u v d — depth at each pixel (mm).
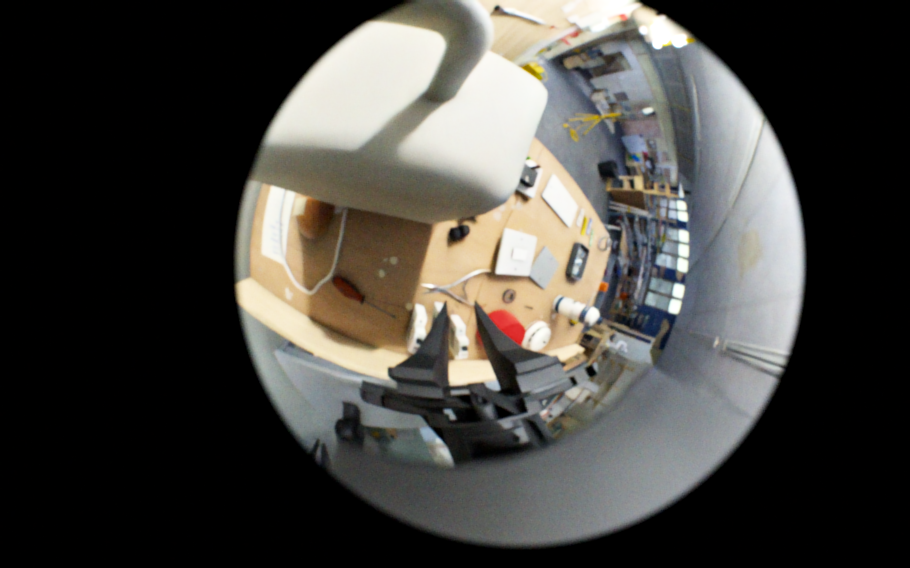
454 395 58
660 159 4311
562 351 567
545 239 392
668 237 2727
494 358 94
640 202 2356
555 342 558
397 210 87
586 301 654
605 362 3375
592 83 1979
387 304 182
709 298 1181
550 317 484
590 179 2186
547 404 758
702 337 946
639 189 2048
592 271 625
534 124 59
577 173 1914
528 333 400
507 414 52
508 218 312
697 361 759
